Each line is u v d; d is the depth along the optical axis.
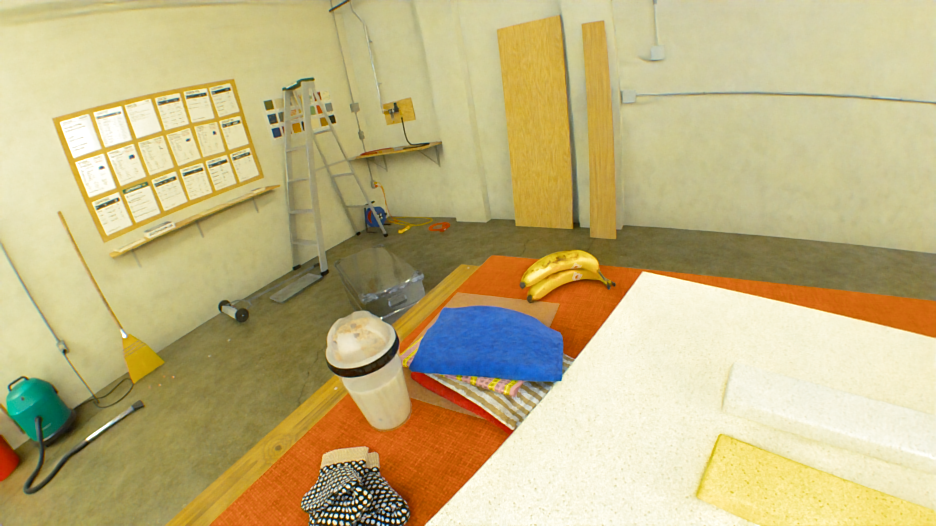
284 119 3.140
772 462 0.257
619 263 2.542
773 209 2.388
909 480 0.200
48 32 1.435
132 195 2.181
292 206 3.410
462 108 3.336
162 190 2.380
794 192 2.240
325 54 3.531
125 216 2.155
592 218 2.970
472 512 0.310
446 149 3.662
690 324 0.494
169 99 2.294
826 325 0.413
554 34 2.647
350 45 3.756
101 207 1.992
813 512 0.205
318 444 0.455
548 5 2.571
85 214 1.905
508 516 0.301
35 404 1.424
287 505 0.369
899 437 0.222
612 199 2.819
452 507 0.318
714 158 2.487
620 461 0.329
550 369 0.464
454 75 3.202
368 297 1.971
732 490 0.249
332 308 2.664
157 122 2.252
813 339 0.398
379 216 4.205
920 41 1.285
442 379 0.496
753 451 0.274
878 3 1.349
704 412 0.354
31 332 1.623
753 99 2.129
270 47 2.974
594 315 0.623
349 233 4.221
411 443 0.441
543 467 0.343
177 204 2.504
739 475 0.258
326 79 3.609
